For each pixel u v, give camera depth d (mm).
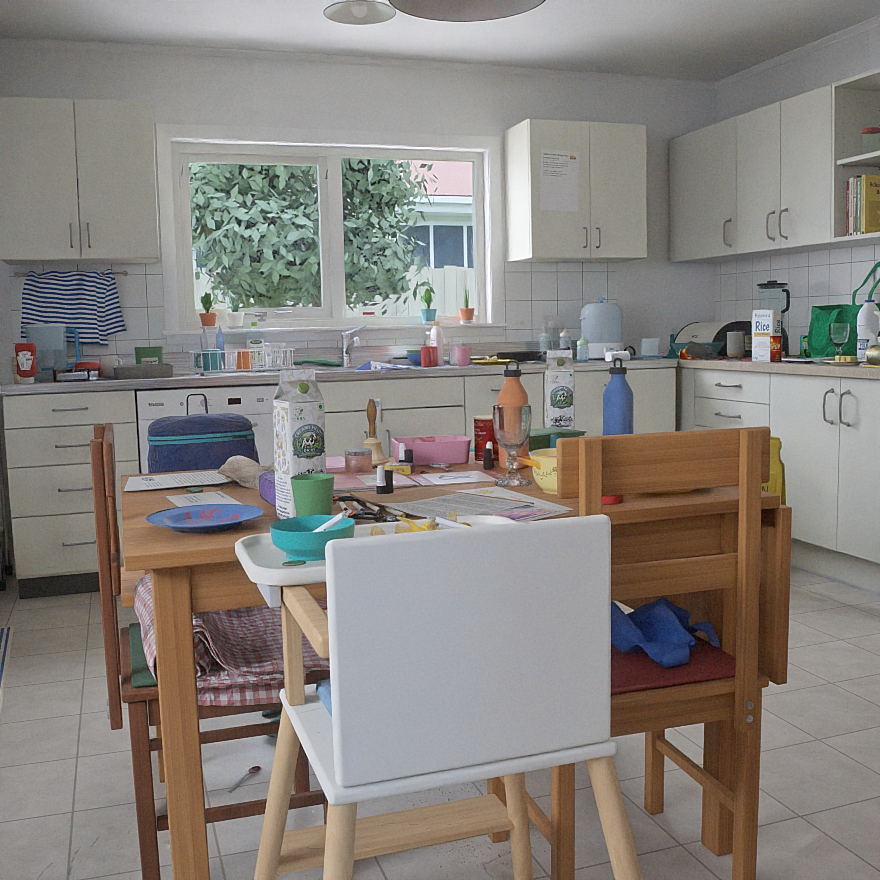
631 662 1774
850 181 4054
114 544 1784
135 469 3990
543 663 1110
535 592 1097
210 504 1758
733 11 4087
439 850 1981
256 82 4562
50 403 3856
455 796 2214
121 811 2165
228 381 4064
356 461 2194
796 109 4274
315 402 1661
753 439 1619
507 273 5062
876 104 4115
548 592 1103
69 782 2310
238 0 3825
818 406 3899
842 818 2050
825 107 4096
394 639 1048
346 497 1862
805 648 3147
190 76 4463
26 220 4001
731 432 1631
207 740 2152
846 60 4383
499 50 4643
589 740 1141
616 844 1150
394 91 4780
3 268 4289
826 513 3889
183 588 1523
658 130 5272
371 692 1046
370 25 4205
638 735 2519
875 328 3963
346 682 1035
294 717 1256
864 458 3666
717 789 1836
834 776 2246
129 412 3959
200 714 1768
